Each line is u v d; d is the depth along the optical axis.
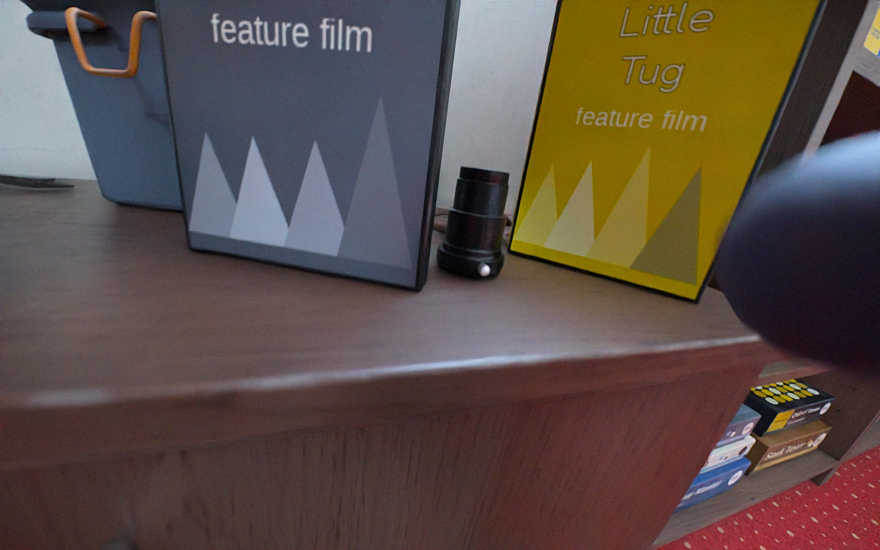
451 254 0.182
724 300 0.208
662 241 0.194
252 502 0.111
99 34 0.190
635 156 0.192
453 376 0.100
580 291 0.186
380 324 0.119
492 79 0.450
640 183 0.194
